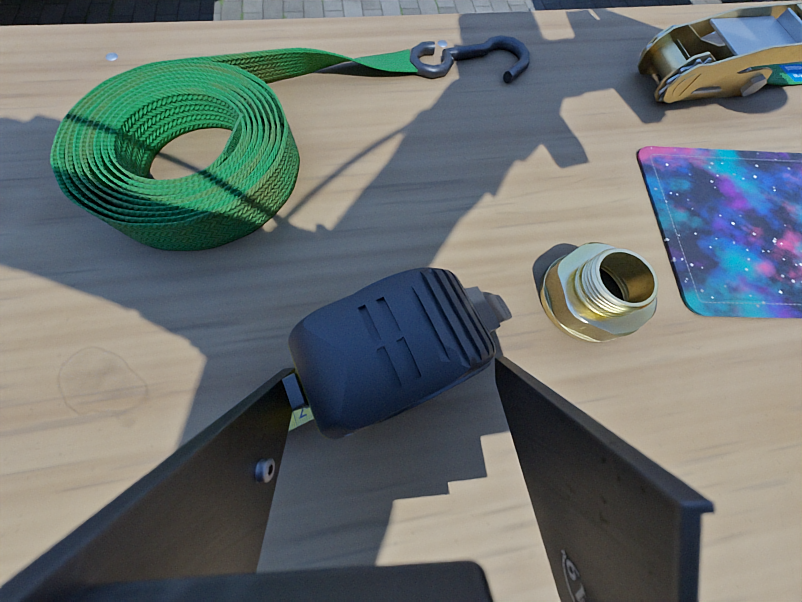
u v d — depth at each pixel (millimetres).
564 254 173
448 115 204
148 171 174
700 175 196
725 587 124
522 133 202
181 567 51
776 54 192
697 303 165
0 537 117
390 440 135
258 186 148
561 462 66
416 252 168
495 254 170
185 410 135
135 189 142
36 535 117
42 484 123
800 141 215
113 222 136
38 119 183
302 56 191
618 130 208
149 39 212
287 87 204
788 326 166
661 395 149
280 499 126
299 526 123
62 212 164
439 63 221
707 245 178
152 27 216
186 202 141
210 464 59
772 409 150
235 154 153
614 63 232
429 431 137
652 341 158
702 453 141
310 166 183
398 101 206
